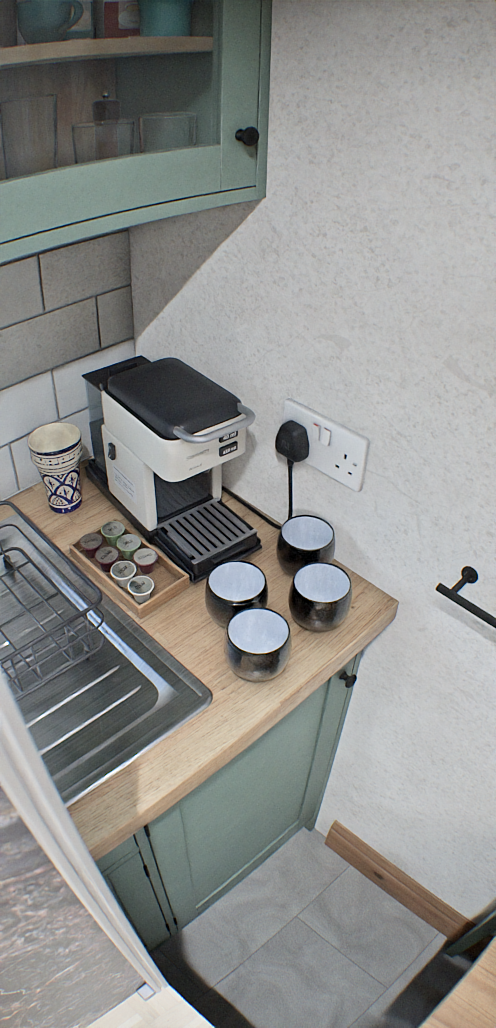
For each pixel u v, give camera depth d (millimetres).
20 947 362
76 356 1071
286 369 901
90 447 1192
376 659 1036
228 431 832
